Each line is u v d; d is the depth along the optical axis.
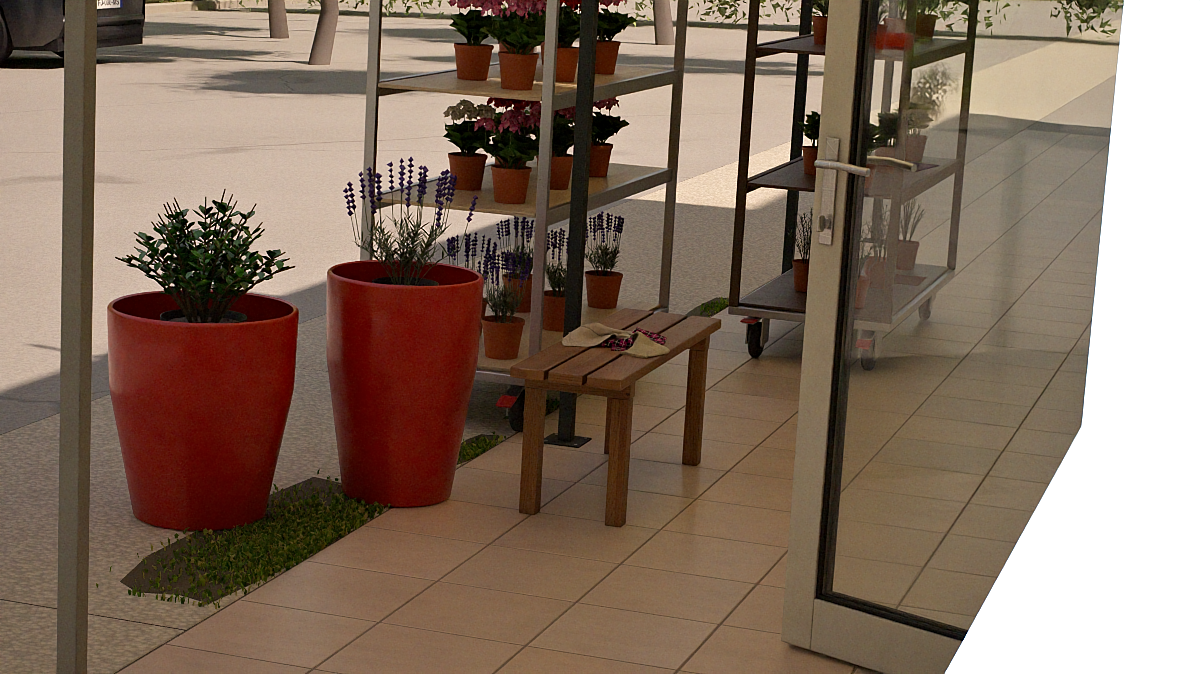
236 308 5.816
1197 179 0.695
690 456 6.460
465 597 5.161
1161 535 0.593
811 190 7.782
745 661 4.839
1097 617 0.520
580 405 7.135
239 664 4.642
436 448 5.839
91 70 3.858
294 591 5.133
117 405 5.526
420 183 5.775
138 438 5.494
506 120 6.612
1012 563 0.559
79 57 3.836
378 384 5.746
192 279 5.399
